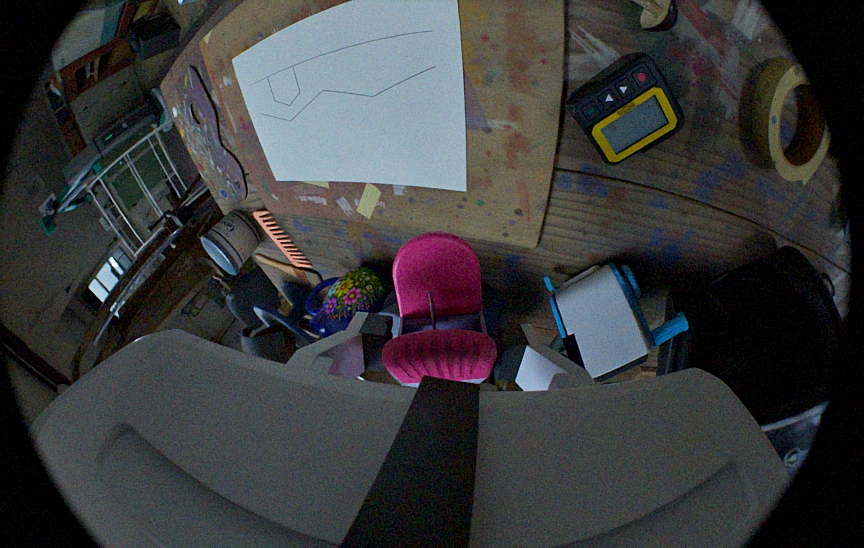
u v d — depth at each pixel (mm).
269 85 197
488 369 88
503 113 164
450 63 147
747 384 120
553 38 108
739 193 102
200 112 255
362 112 200
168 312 466
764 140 53
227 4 125
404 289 115
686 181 132
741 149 80
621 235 200
